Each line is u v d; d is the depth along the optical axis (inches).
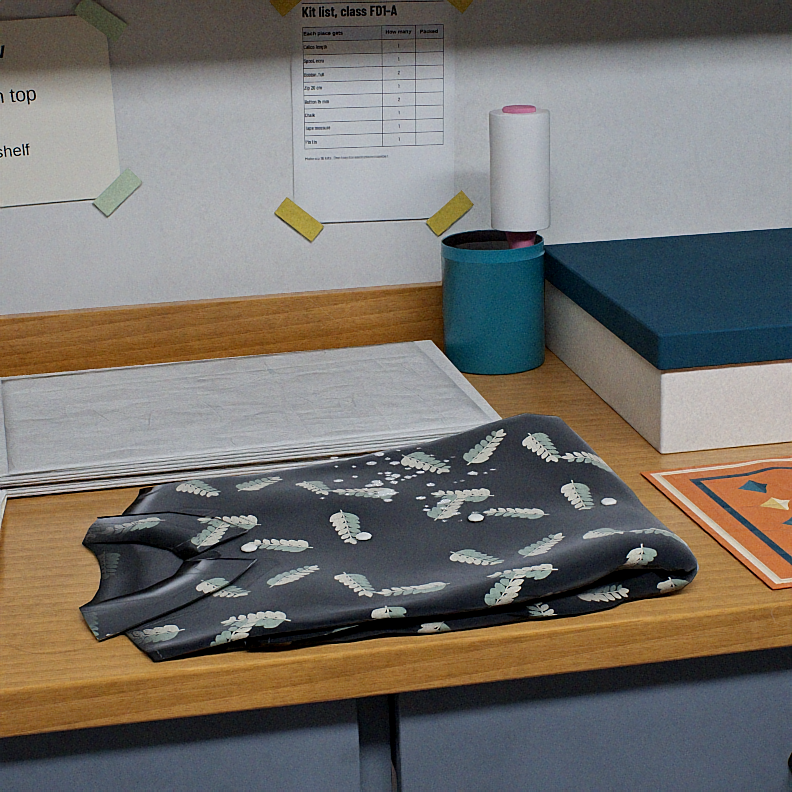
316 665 37.78
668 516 45.07
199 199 60.35
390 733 43.29
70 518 46.41
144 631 38.91
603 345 54.51
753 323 49.41
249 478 47.34
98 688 36.97
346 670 37.95
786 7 62.34
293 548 42.65
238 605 39.23
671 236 61.39
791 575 40.87
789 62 62.96
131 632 38.95
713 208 64.02
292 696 37.88
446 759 39.96
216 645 37.67
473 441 47.99
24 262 59.83
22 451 49.55
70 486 48.16
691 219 63.98
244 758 38.98
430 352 58.42
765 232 61.55
